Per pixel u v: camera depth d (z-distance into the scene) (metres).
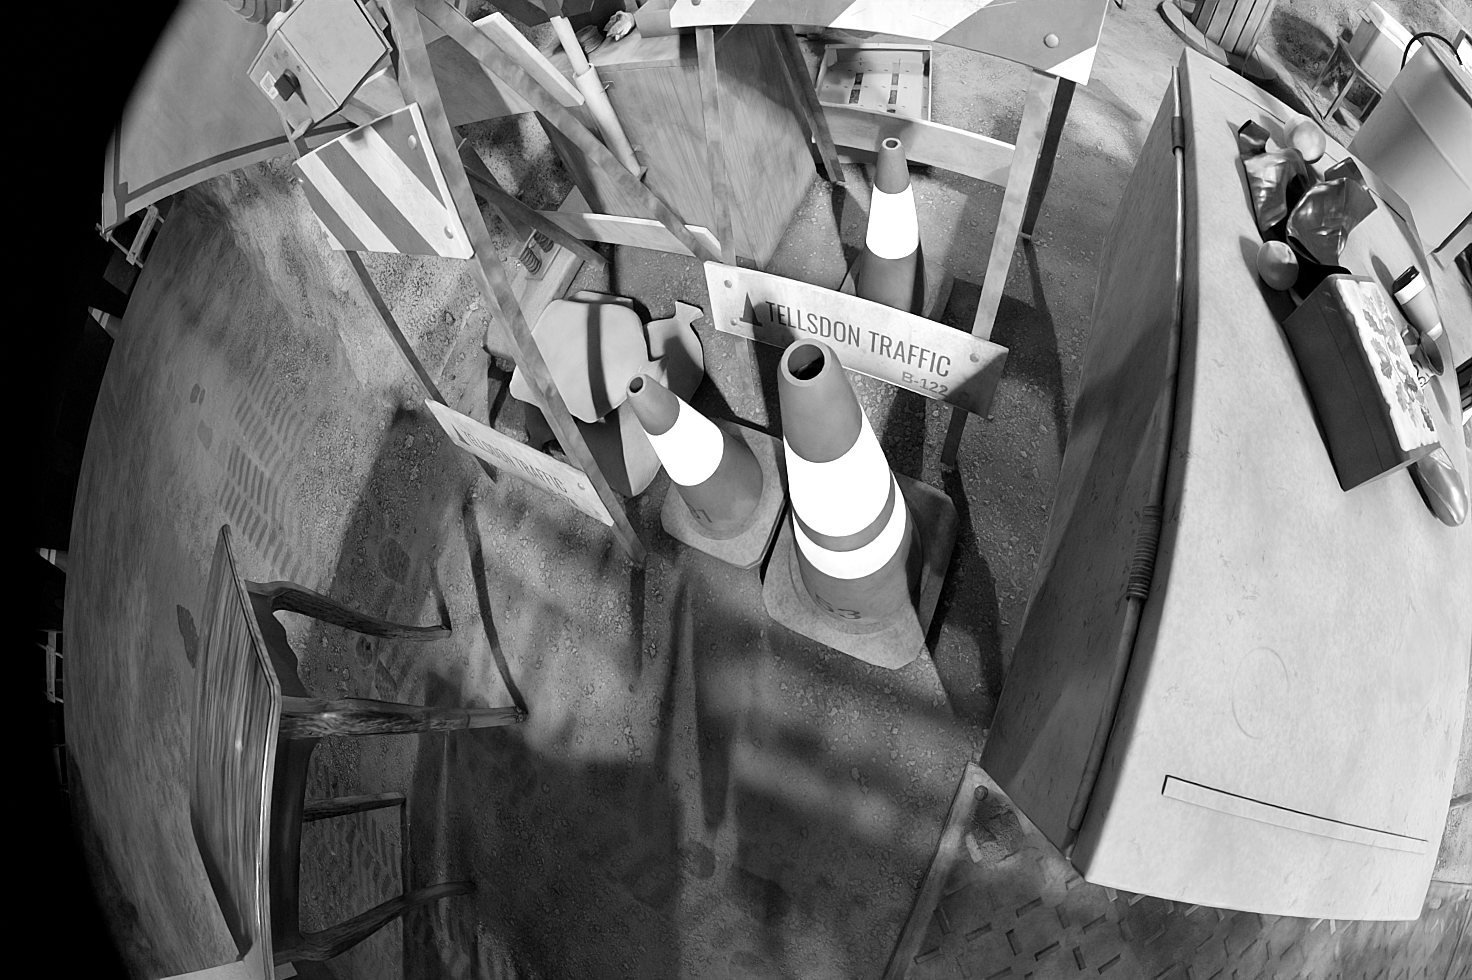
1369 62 1.049
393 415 1.186
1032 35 0.427
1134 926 0.911
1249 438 0.439
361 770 1.027
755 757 1.036
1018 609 1.078
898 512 0.715
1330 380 0.409
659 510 1.155
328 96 0.167
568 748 1.048
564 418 0.729
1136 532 0.521
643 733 1.052
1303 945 0.838
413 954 0.898
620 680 1.078
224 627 0.352
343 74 0.170
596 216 0.953
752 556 1.068
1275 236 0.491
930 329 0.853
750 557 1.068
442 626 1.077
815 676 1.067
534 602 1.121
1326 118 1.472
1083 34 0.402
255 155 0.275
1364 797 0.352
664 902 0.968
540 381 0.647
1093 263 1.257
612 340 1.028
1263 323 0.468
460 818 1.005
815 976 0.927
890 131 1.032
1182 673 0.398
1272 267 0.448
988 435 1.160
